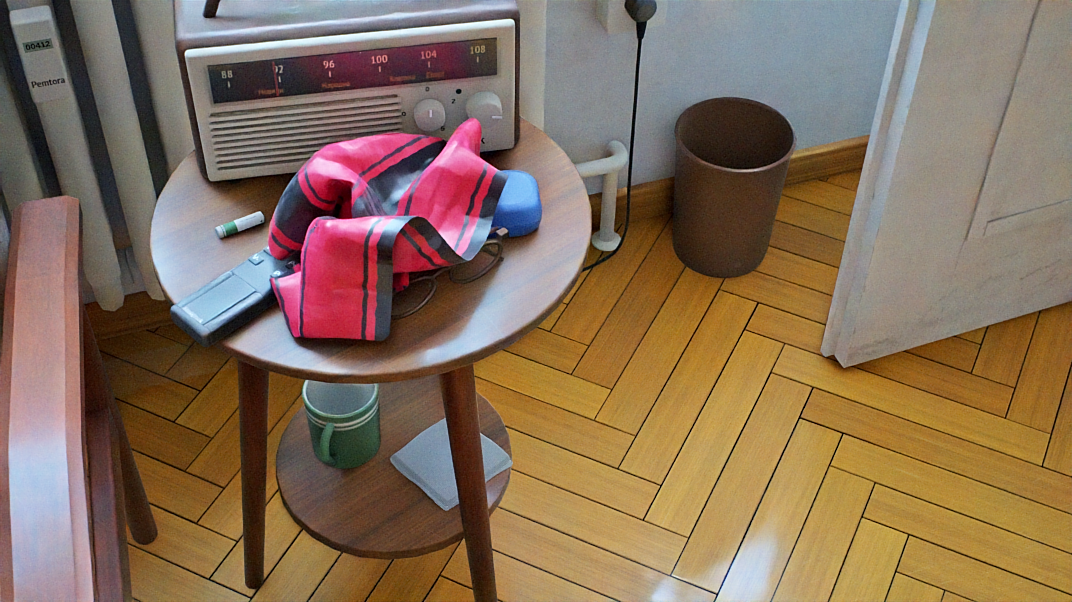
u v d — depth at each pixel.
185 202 1.291
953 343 1.955
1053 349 1.951
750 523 1.732
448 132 1.303
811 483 1.777
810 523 1.733
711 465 1.793
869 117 2.164
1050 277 1.940
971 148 1.685
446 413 1.324
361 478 1.508
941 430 1.843
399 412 1.575
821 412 1.860
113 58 1.496
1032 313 2.000
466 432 1.331
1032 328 1.979
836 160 2.178
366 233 1.110
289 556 1.681
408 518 1.473
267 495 1.744
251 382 1.395
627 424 1.838
